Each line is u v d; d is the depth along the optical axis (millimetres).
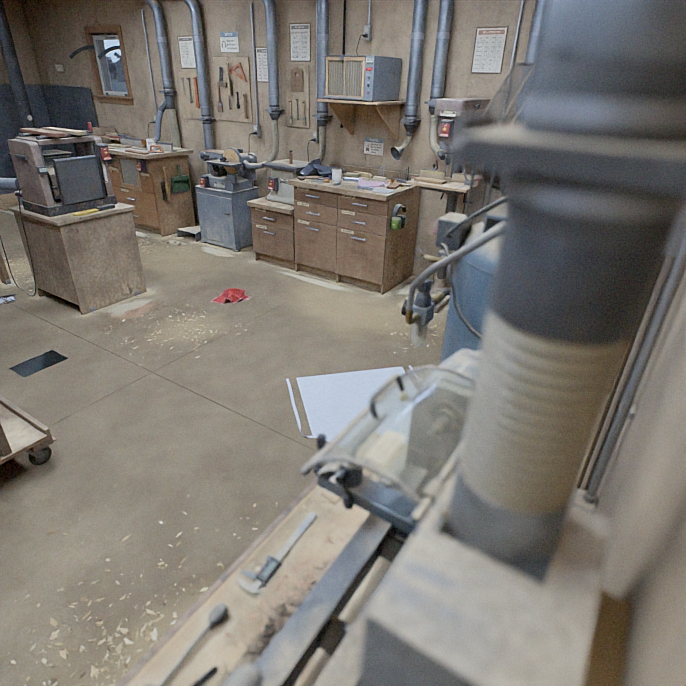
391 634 353
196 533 1958
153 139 5132
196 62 4858
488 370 351
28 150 3205
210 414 2644
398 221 3837
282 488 2185
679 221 958
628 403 923
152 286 4192
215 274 4486
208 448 2403
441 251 1378
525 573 526
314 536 1084
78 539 1917
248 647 869
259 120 4879
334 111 4033
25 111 6088
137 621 1638
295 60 4393
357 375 3033
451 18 3501
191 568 1819
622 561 533
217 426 2555
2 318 3577
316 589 770
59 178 3346
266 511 2067
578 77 243
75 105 6356
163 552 1876
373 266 4080
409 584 383
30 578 1764
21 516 2006
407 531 866
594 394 323
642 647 345
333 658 679
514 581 388
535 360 315
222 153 4726
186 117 5388
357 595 964
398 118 4056
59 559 1836
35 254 3685
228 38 4692
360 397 2825
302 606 745
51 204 3377
